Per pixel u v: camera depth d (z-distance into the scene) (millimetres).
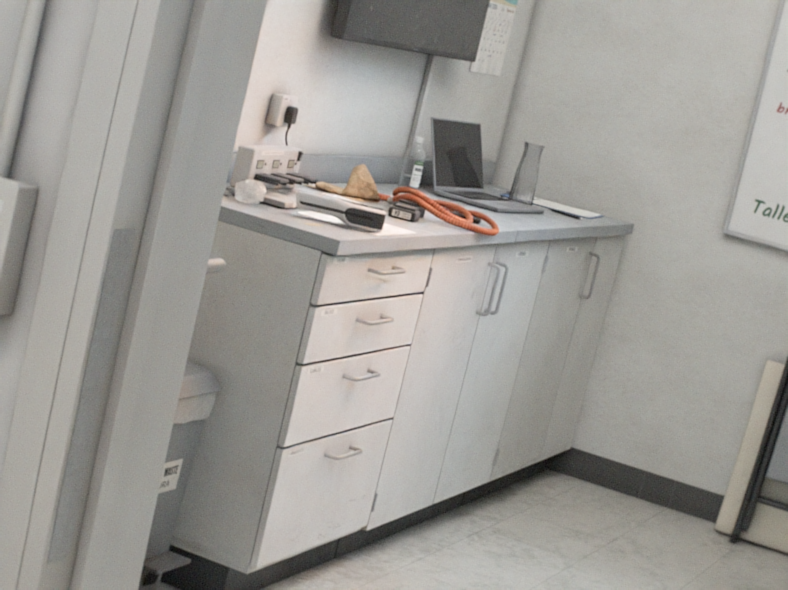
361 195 4976
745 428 6135
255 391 4217
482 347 5226
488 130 6287
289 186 4678
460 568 5027
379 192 5295
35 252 1509
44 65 1496
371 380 4554
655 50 6189
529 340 5594
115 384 1529
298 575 4648
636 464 6299
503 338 5369
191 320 1629
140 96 1448
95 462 1542
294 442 4242
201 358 4270
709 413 6184
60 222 1483
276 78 4808
